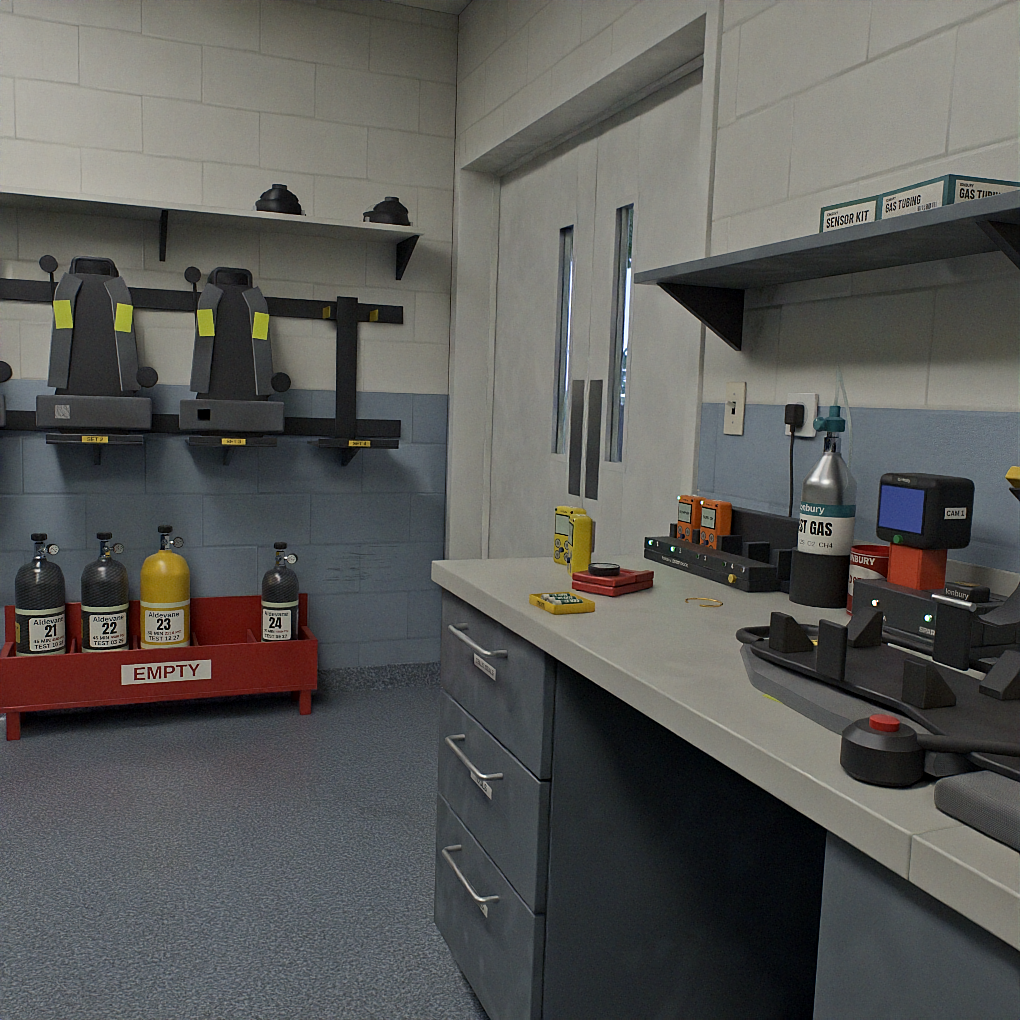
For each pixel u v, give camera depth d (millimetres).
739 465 2105
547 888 1540
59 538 3511
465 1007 1944
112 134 3423
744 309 2086
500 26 3403
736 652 1321
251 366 3474
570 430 3261
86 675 3354
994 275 1488
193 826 2702
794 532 1795
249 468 3729
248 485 3735
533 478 3558
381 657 4012
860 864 851
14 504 3444
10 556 3459
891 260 1606
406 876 2464
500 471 3869
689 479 2269
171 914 2248
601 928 1582
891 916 817
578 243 3191
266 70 3586
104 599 3386
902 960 806
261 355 3457
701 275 1875
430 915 2283
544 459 3464
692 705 1082
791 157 1936
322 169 3701
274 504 3780
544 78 3055
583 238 3157
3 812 2748
